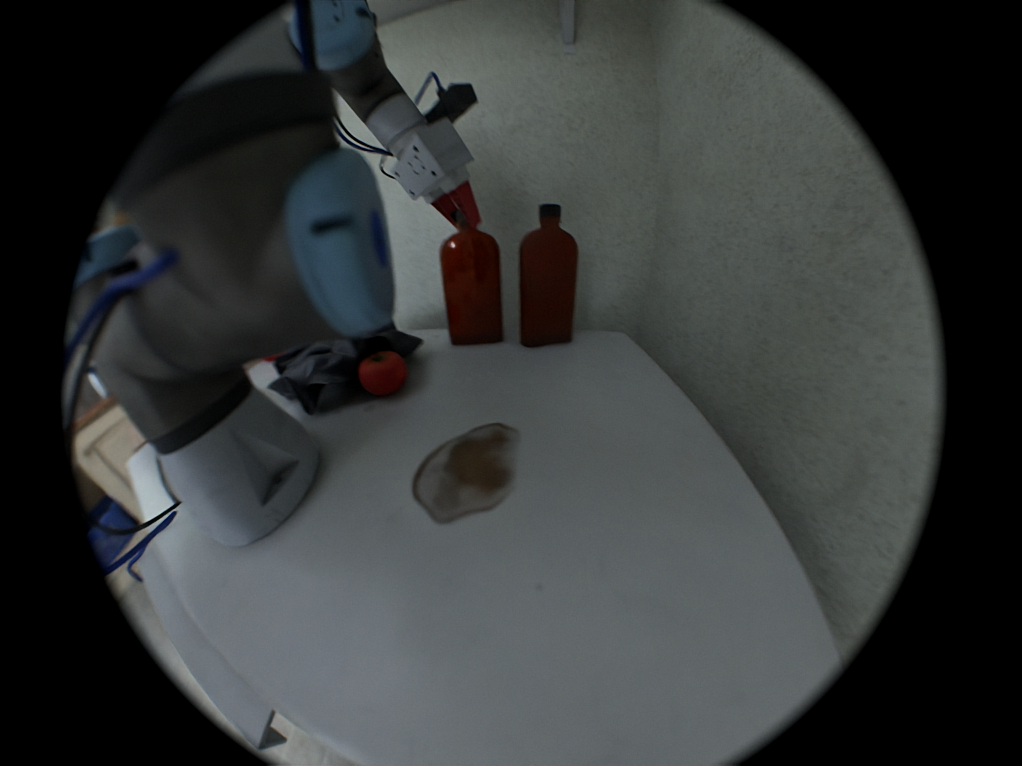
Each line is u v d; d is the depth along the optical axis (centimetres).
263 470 10.5
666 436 17.1
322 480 14.1
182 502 8.7
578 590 8.6
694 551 8.9
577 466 15.5
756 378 16.5
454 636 6.9
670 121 19.2
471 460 16.4
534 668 5.6
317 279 5.6
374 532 11.2
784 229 10.0
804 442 10.2
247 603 5.4
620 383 24.9
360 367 22.1
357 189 5.5
